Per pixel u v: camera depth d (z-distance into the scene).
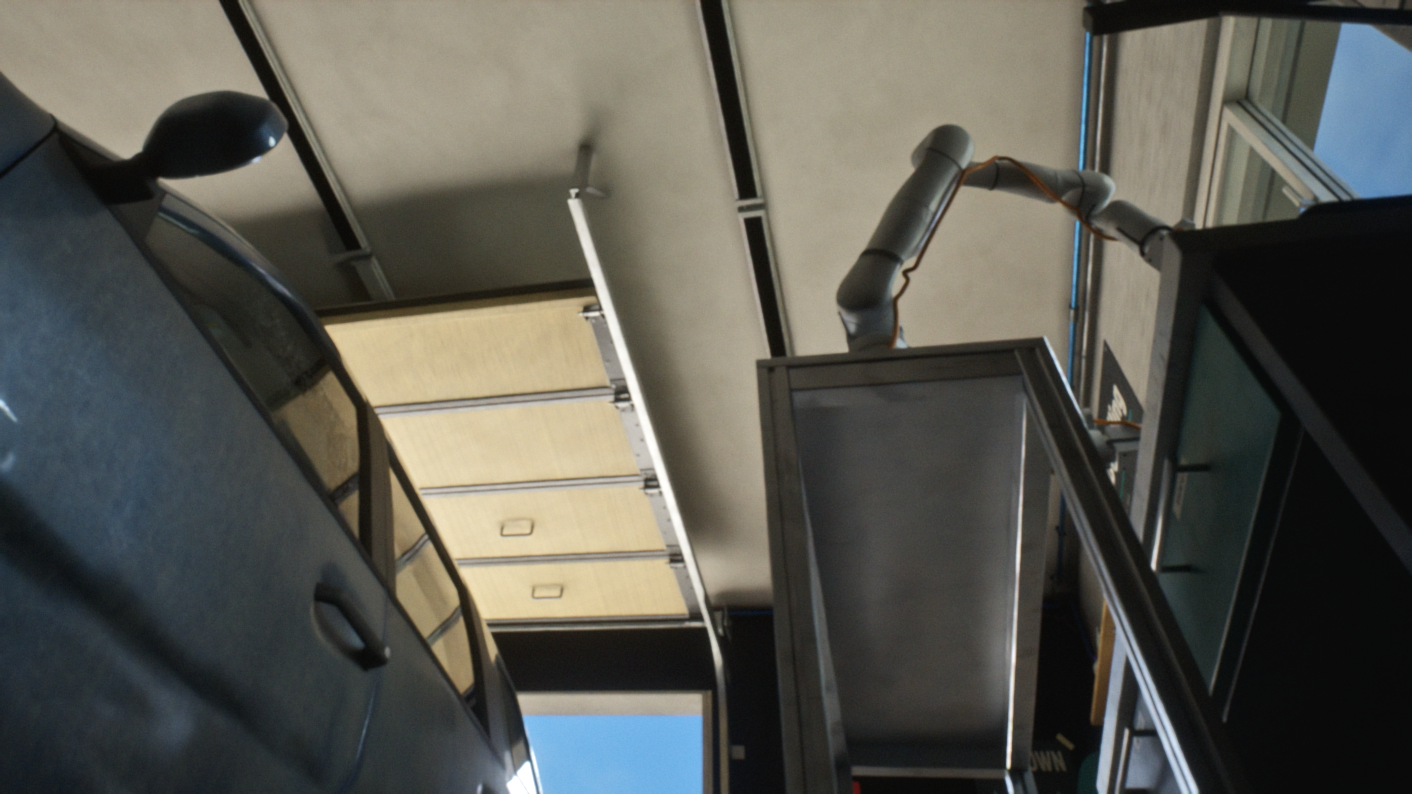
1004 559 1.244
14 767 0.848
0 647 0.858
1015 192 1.660
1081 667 3.781
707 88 2.740
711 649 4.227
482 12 2.678
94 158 1.104
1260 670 0.987
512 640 4.509
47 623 0.910
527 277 3.269
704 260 3.130
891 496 1.194
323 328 1.819
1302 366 0.762
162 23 2.825
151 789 0.999
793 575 0.860
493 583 4.019
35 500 0.895
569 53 2.724
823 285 3.134
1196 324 0.918
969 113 2.688
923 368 1.029
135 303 1.093
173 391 1.121
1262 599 0.916
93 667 0.954
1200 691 0.698
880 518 1.224
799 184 2.903
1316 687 0.994
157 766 1.014
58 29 2.881
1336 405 0.725
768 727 3.883
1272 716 1.037
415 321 3.076
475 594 4.089
